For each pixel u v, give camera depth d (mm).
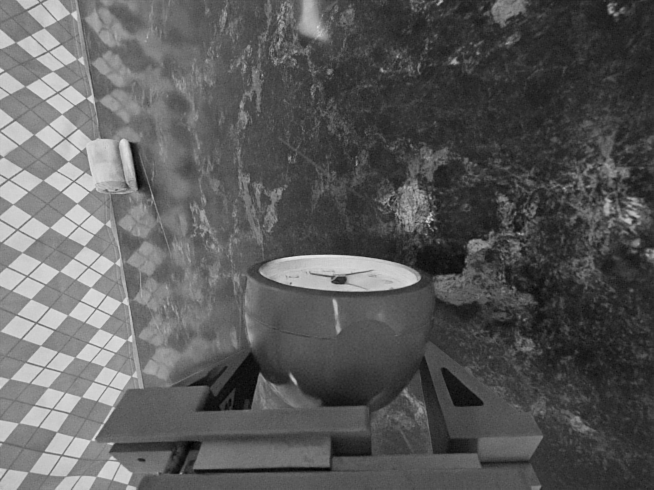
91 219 651
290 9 247
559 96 144
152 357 610
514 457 109
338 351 107
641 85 126
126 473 671
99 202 648
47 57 606
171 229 463
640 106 127
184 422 91
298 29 244
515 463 110
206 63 339
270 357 117
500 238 168
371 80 207
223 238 365
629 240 134
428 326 124
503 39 155
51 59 610
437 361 130
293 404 124
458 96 173
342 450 92
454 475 73
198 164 381
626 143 131
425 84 184
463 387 120
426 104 185
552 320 157
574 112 141
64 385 605
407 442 228
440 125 181
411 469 82
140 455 96
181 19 361
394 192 207
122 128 547
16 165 560
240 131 314
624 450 145
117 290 671
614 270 139
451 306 191
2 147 547
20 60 570
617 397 144
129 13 459
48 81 594
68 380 610
